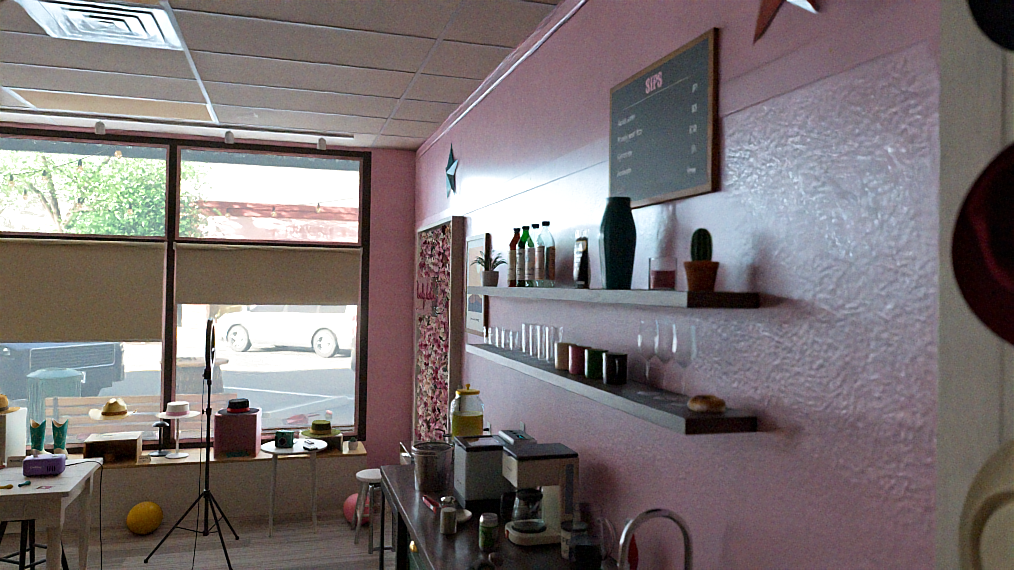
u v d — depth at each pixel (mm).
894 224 1398
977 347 1201
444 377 5013
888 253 1410
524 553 2568
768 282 1759
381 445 6541
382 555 3696
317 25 3441
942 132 1273
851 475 1490
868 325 1455
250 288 6233
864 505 1455
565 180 3061
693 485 2061
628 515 2443
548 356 3215
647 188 2315
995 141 1177
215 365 8365
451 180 5086
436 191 5688
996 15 1128
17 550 4964
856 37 1493
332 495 5967
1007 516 1002
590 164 2795
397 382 6588
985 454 1183
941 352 1266
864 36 1472
